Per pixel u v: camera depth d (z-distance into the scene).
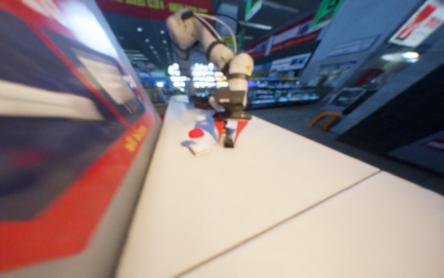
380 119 1.277
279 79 4.528
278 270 0.096
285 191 0.165
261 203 0.149
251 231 0.121
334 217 0.133
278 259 0.102
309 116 2.947
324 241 0.113
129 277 0.093
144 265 0.099
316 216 0.134
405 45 3.969
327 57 4.833
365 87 2.735
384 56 4.123
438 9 3.220
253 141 0.305
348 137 1.585
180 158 0.239
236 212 0.139
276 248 0.108
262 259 0.102
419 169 1.146
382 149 1.328
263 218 0.132
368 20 3.638
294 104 4.165
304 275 0.093
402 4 3.074
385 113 1.233
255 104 3.490
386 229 0.122
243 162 0.226
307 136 1.867
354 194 0.159
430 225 0.124
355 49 4.029
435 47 1.052
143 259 0.102
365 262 0.100
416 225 0.125
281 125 2.353
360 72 4.401
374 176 0.190
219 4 4.151
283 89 3.386
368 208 0.142
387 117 1.229
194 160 0.233
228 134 0.348
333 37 4.489
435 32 4.008
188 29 0.319
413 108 1.075
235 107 0.248
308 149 0.267
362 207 0.143
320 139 1.766
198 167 0.213
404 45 3.968
